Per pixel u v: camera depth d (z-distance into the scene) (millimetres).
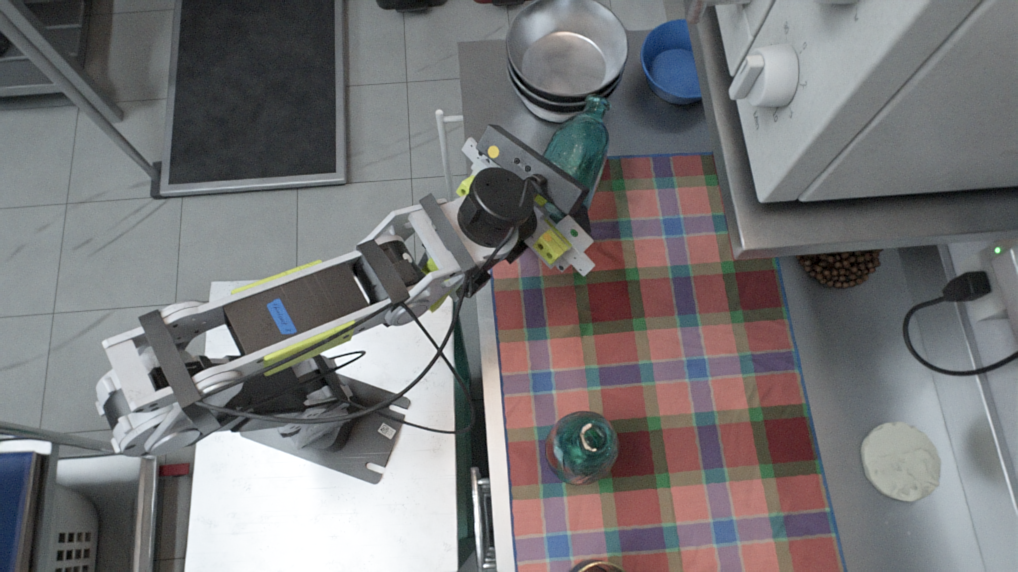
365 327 635
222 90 1984
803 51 429
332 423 847
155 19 2130
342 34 2051
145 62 2081
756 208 532
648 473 844
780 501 835
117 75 2067
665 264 928
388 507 926
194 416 555
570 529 824
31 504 1226
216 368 544
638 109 1003
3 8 1560
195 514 921
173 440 589
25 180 1958
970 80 377
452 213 649
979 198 536
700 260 930
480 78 1017
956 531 827
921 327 899
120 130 2009
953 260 848
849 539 823
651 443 855
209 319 582
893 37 339
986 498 803
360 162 1982
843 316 909
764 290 917
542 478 842
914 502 837
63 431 1743
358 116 2029
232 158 1917
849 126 416
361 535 915
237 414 518
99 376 1787
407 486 934
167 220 1923
